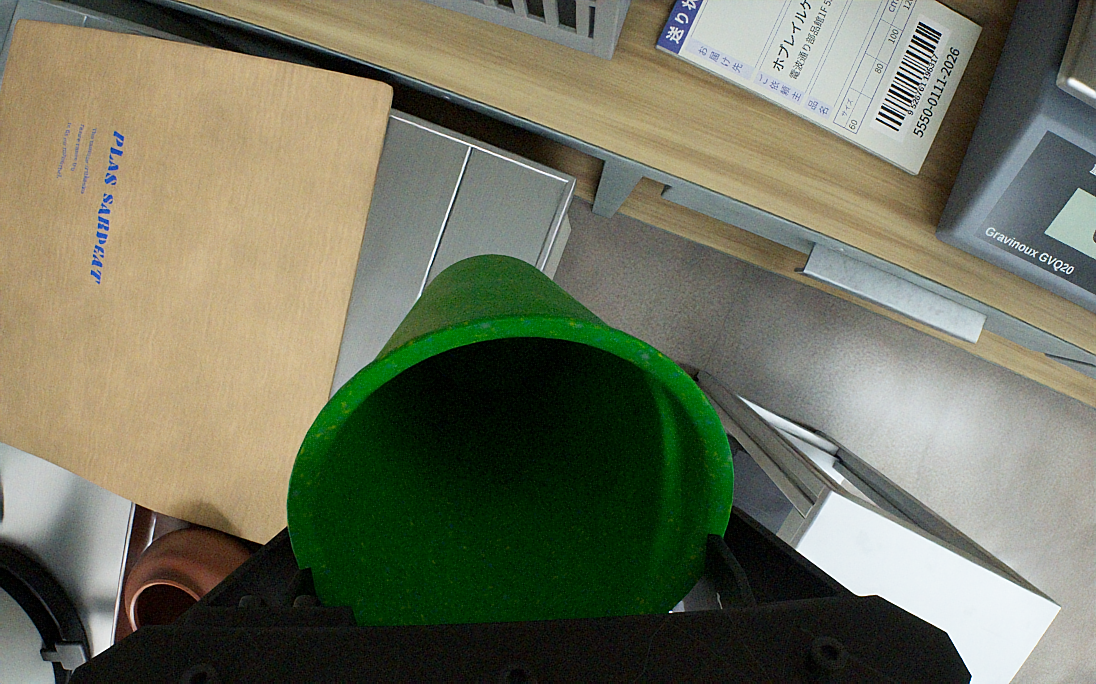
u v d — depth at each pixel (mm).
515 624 78
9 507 480
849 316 1212
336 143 422
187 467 444
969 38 392
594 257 1220
